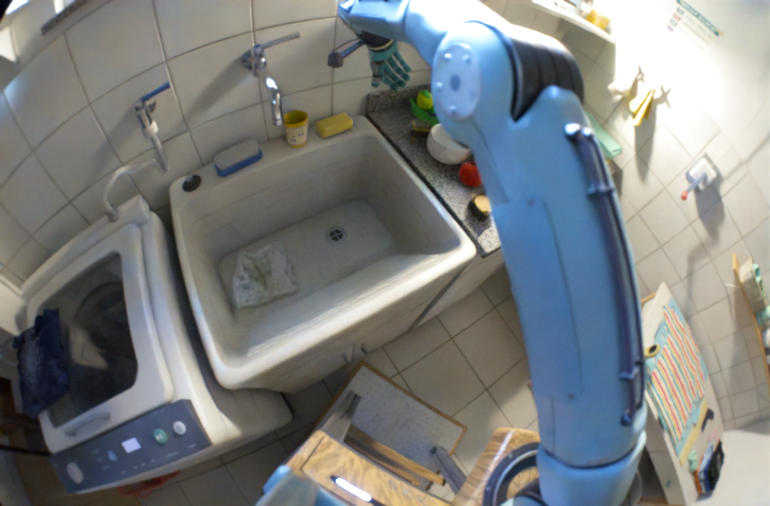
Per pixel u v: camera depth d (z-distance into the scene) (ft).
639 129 2.784
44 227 1.092
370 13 0.925
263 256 2.823
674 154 2.463
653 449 2.285
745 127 1.241
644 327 2.751
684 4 1.089
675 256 2.983
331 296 2.268
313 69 1.991
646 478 2.772
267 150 2.268
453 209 2.292
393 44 1.530
